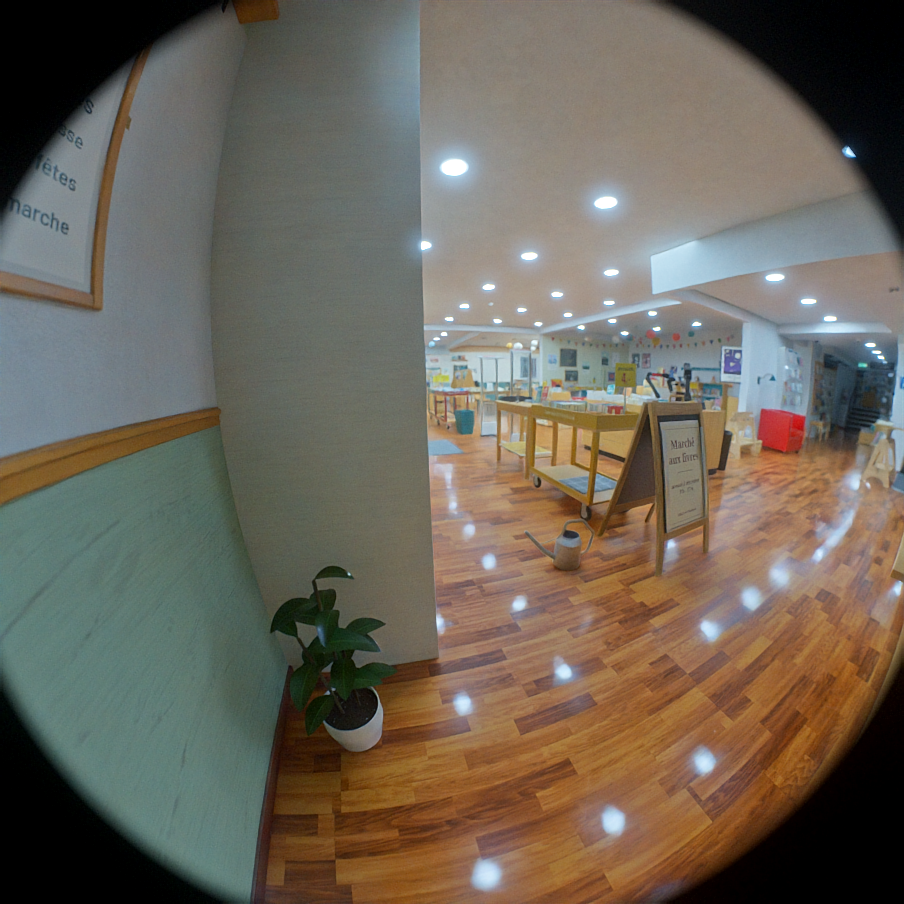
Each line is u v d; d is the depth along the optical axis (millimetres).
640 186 1832
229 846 276
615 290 4910
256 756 531
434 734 766
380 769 641
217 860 228
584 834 417
